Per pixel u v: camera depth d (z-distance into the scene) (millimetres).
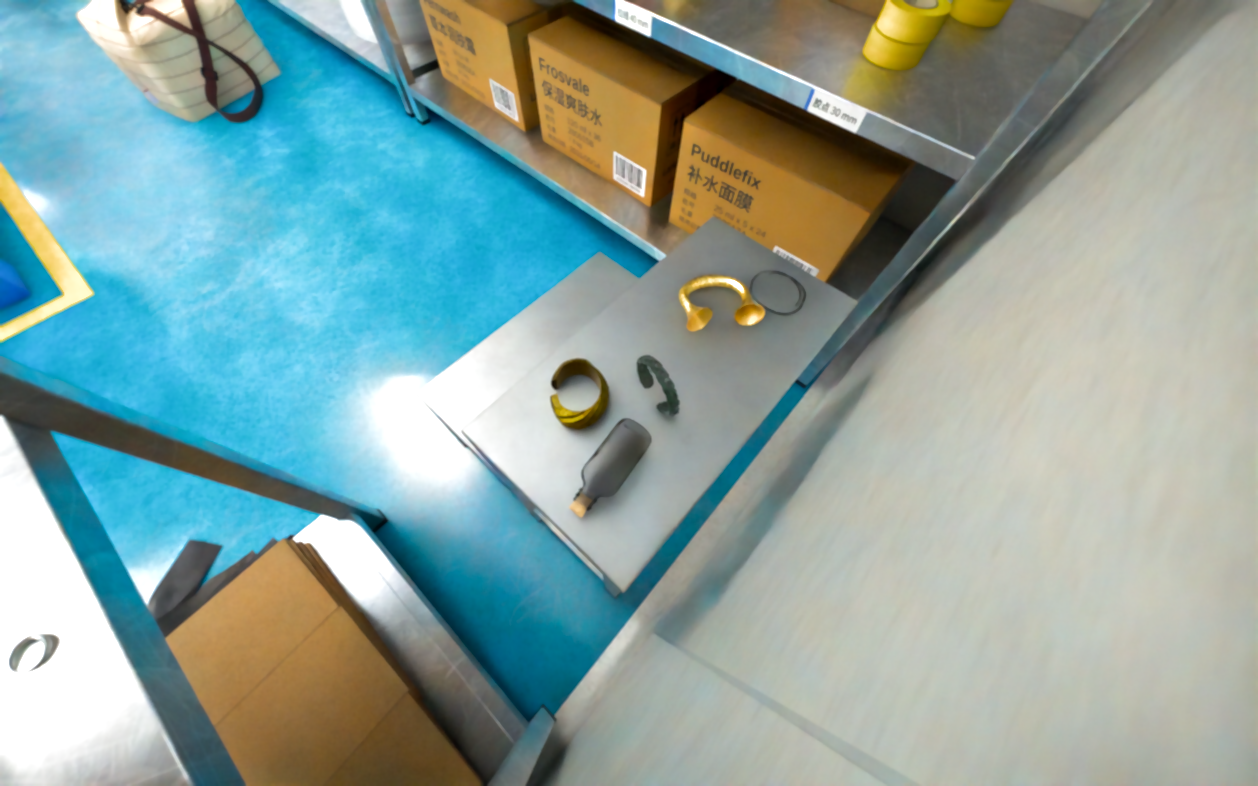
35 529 275
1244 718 64
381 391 937
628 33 969
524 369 721
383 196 1229
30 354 954
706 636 377
